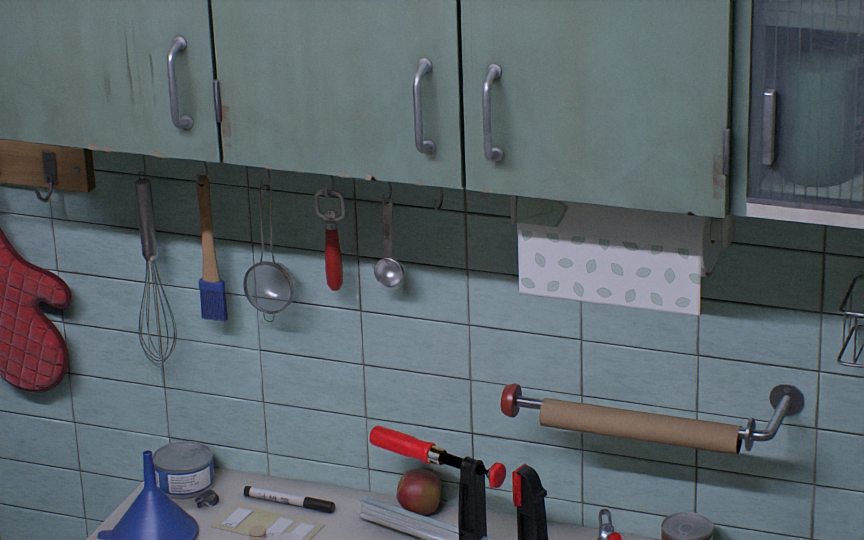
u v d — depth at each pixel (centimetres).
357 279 292.3
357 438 302.3
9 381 314.1
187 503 303.6
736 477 283.1
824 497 279.6
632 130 236.2
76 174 299.5
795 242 267.3
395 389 296.9
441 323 290.2
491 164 244.0
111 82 257.9
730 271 272.0
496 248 282.7
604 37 233.2
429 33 240.4
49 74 260.7
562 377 286.7
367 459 303.3
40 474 325.7
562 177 241.4
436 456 283.5
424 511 296.2
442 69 241.6
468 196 281.2
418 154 246.8
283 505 302.2
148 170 297.5
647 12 230.3
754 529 285.2
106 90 258.6
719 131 232.6
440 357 292.3
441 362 292.5
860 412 273.1
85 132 262.1
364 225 288.5
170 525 292.3
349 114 248.0
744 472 282.4
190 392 309.7
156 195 298.6
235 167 292.2
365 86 245.9
